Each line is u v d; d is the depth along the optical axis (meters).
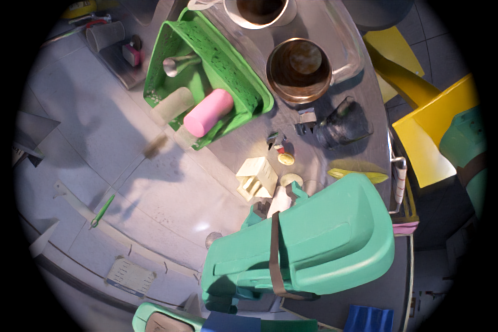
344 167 0.369
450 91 0.113
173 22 0.172
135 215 0.363
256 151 0.480
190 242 0.470
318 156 0.384
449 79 0.336
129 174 0.377
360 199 0.075
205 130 0.293
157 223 0.408
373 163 0.310
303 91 0.191
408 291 0.279
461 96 0.099
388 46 0.479
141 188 0.397
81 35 0.229
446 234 1.134
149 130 0.449
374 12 0.204
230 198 0.644
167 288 0.353
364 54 0.163
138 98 0.427
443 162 0.206
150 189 0.418
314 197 0.110
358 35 0.145
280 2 0.150
